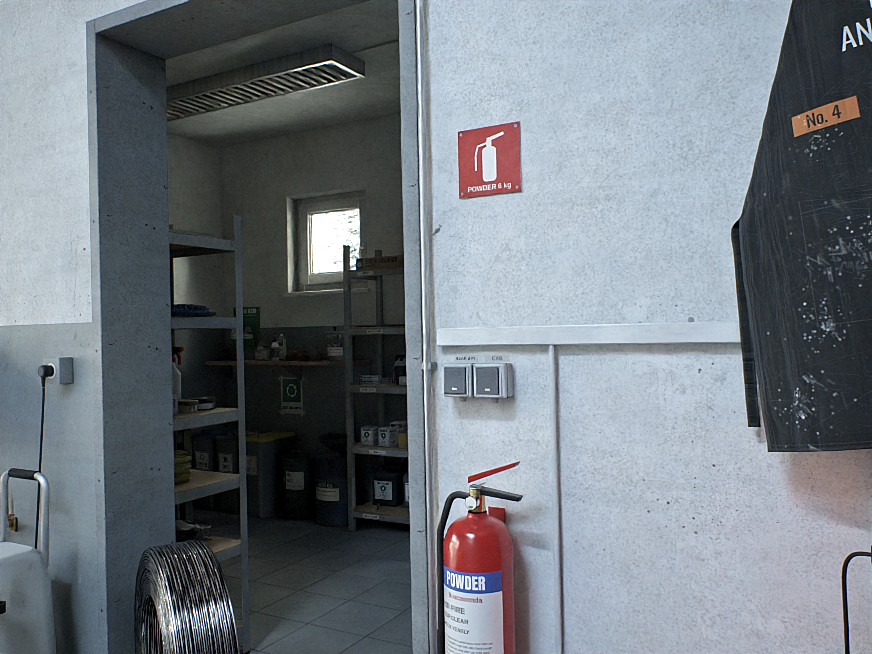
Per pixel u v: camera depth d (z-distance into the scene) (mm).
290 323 5299
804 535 1301
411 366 1689
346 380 4565
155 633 2182
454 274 1643
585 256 1494
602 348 1478
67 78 2317
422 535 1678
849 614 1268
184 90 4150
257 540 4415
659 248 1421
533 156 1548
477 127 1612
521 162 1561
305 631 3051
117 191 2293
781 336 1227
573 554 1511
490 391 1540
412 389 1689
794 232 1209
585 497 1498
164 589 1848
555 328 1500
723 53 1361
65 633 2344
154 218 2414
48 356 2376
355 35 3552
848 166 1160
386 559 3991
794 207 1211
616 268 1463
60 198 2339
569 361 1512
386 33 3536
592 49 1483
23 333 2442
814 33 1204
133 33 2246
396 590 3510
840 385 1153
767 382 1250
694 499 1393
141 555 2342
